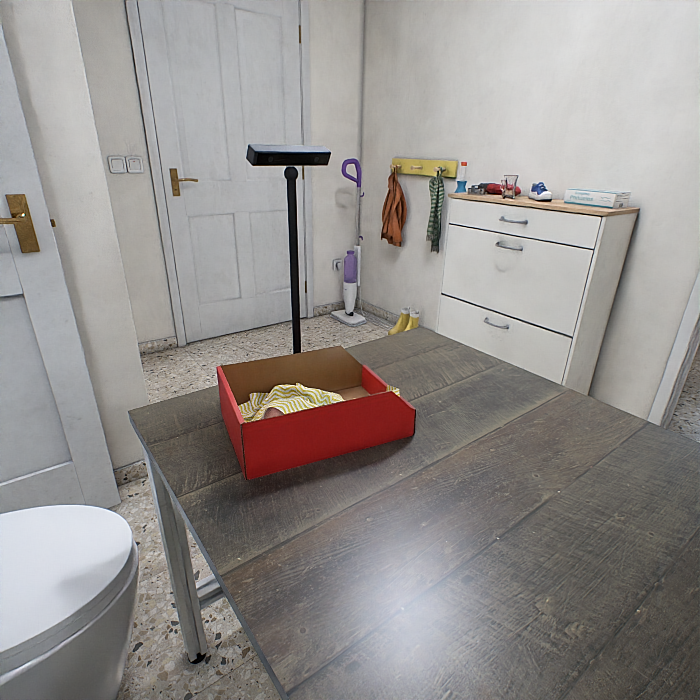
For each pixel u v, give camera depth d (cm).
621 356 210.6
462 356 112.1
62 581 86.0
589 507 65.2
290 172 84.4
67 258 138.0
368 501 65.4
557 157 213.1
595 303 196.1
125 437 168.7
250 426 65.4
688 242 179.4
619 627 48.8
